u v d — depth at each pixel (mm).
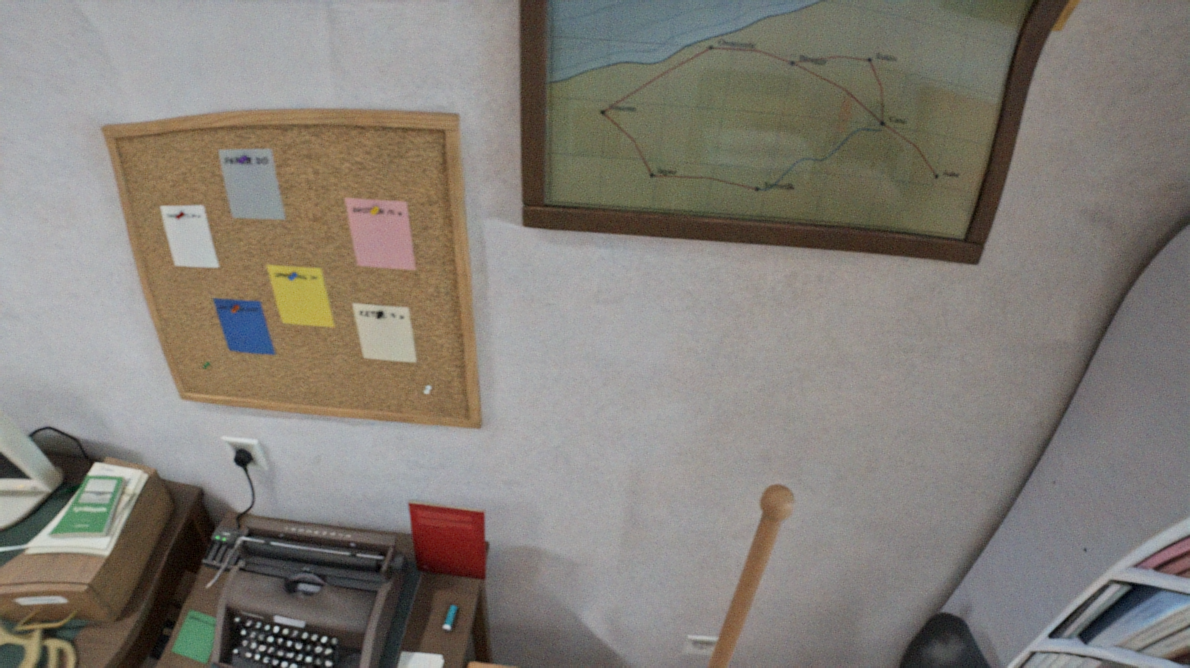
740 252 929
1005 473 1164
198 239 961
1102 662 1151
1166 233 840
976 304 950
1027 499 1136
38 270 1034
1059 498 1021
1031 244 878
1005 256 895
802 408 1099
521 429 1178
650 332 1025
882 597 1425
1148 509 821
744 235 888
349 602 1109
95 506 1061
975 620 1247
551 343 1052
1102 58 709
